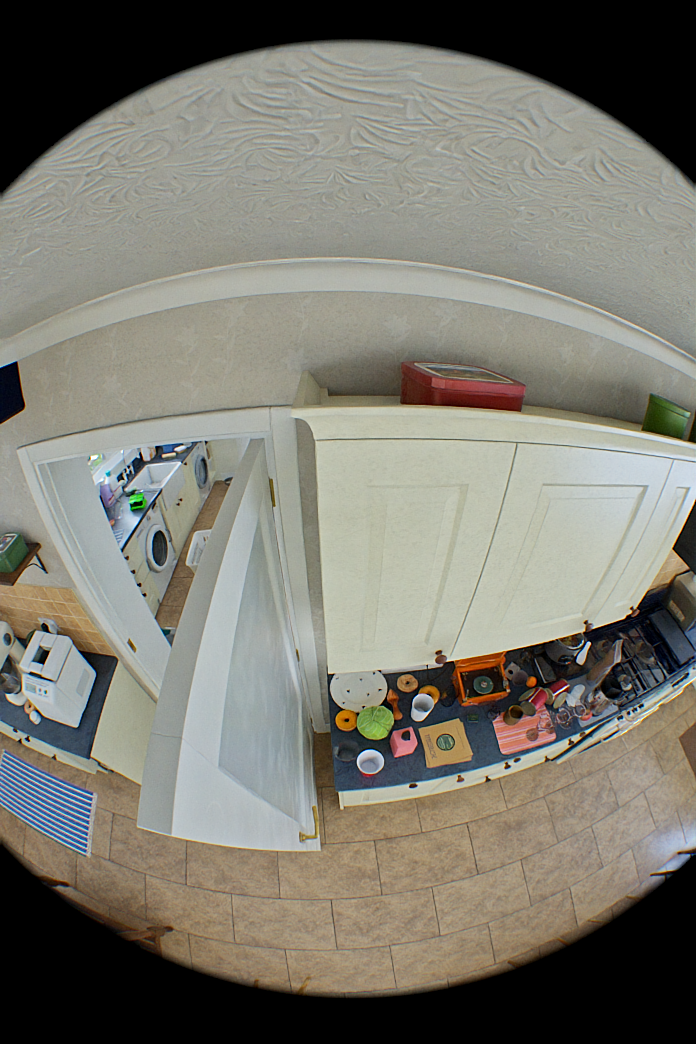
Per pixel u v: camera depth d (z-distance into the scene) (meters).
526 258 0.380
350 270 0.641
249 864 1.156
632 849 0.829
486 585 0.817
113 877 0.775
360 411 0.510
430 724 1.237
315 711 1.770
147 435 0.811
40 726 0.929
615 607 1.011
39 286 0.251
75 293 0.396
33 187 0.051
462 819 1.428
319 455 0.582
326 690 1.667
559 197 0.143
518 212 0.205
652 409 0.709
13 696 0.965
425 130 0.097
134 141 0.065
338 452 0.582
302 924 0.829
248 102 0.063
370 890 1.058
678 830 0.730
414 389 0.662
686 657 1.222
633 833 0.941
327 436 0.562
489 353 0.800
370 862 1.226
